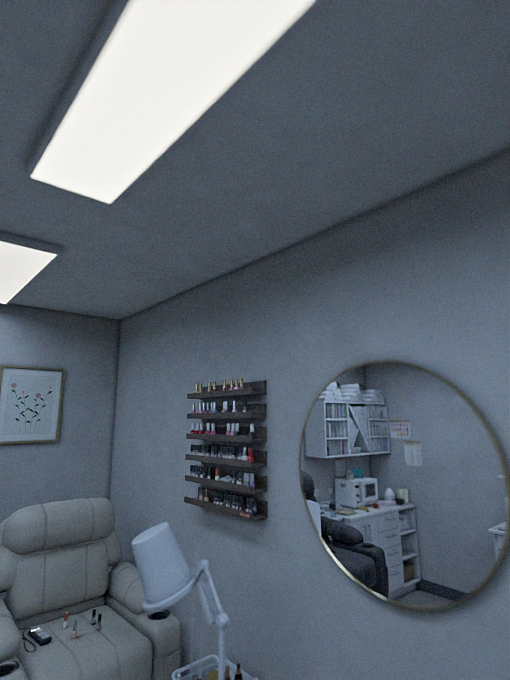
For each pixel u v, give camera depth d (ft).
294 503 6.109
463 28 3.135
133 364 10.878
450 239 4.821
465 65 3.448
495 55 3.366
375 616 4.966
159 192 5.258
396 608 4.787
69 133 3.993
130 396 10.772
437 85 3.638
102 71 3.299
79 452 10.673
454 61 3.408
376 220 5.627
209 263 7.621
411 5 2.958
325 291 6.155
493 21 3.091
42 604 7.633
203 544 7.643
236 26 2.930
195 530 7.884
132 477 10.108
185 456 7.861
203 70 3.281
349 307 5.785
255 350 7.206
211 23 2.909
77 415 10.773
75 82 3.453
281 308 6.835
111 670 6.488
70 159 4.380
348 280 5.857
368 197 5.399
